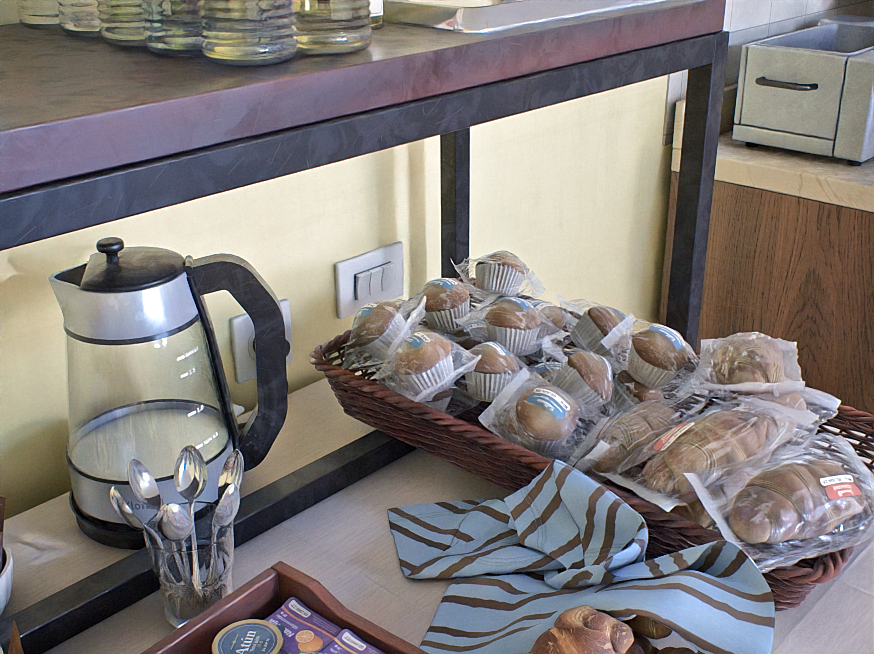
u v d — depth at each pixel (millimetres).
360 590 903
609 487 900
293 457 1107
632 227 1790
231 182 628
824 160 1693
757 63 1700
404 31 811
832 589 900
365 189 1293
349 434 1150
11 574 857
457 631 847
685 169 1070
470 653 812
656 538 904
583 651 729
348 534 979
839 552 841
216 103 609
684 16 958
